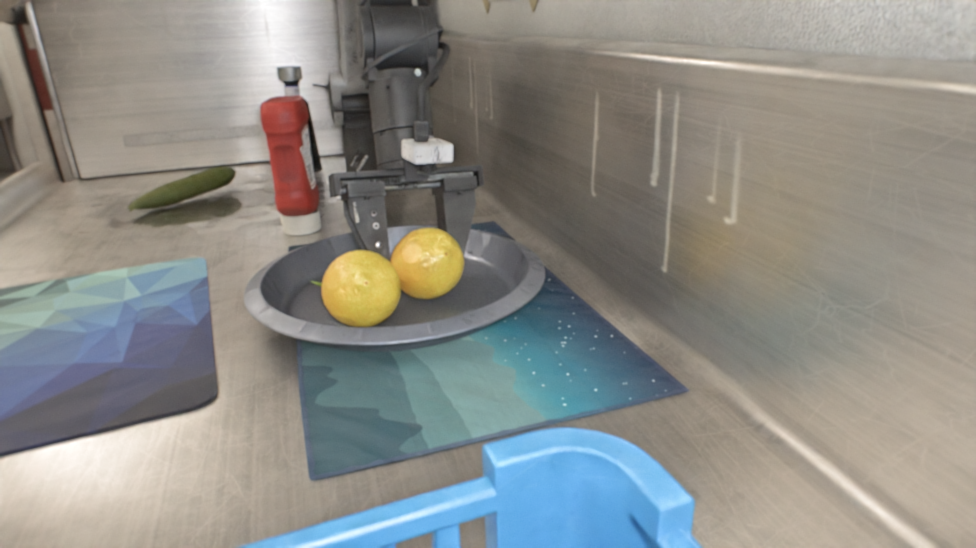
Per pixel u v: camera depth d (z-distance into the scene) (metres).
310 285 0.638
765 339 0.400
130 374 0.486
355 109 0.975
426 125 0.541
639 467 0.225
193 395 0.456
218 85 1.137
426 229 0.575
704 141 0.429
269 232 0.810
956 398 0.284
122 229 0.842
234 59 1.130
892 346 0.312
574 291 0.610
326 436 0.409
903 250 0.298
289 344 0.528
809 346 0.365
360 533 0.218
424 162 0.536
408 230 0.711
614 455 0.232
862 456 0.339
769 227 0.382
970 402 0.278
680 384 0.452
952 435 0.288
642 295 0.540
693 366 0.471
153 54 1.088
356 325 0.525
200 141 1.161
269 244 0.766
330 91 0.983
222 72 1.131
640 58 0.489
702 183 0.438
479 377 0.469
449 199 0.614
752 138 0.384
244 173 1.131
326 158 1.230
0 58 4.041
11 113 4.156
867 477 0.338
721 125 0.410
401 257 0.563
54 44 1.038
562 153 0.654
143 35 1.073
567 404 0.434
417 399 0.445
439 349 0.511
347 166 1.032
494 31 0.941
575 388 0.452
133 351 0.520
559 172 0.668
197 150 1.164
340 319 0.521
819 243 0.347
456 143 1.054
